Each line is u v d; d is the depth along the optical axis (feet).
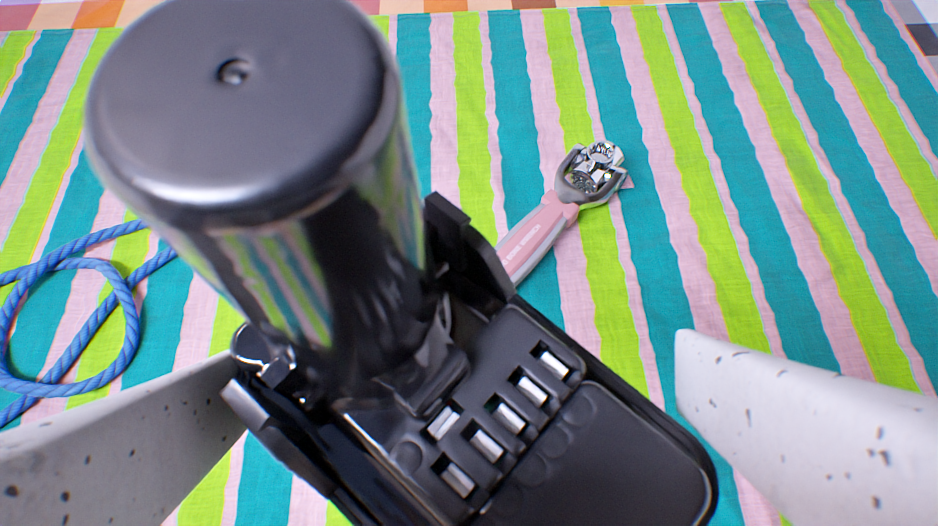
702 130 1.645
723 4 1.922
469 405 0.319
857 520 0.204
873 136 1.622
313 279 0.173
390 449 0.309
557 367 0.337
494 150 1.623
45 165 1.628
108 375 1.280
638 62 1.790
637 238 1.468
